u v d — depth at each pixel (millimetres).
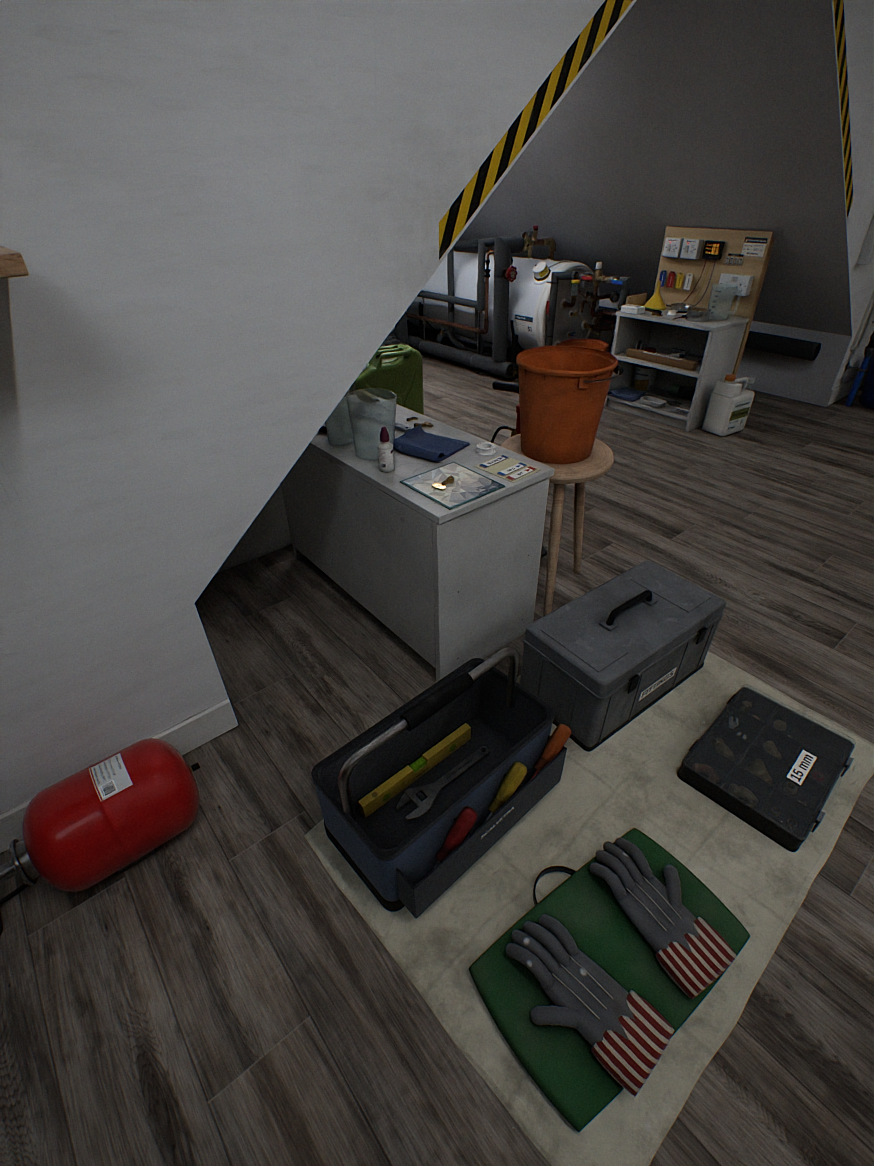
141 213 769
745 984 872
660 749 1244
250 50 759
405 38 877
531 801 1071
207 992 882
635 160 2485
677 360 2708
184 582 1074
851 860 1028
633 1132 735
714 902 946
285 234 902
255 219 864
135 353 844
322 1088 783
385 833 1087
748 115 1983
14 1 601
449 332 3815
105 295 786
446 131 992
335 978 896
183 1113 761
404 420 1577
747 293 2594
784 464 2456
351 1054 814
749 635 1546
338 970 906
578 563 1777
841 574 1771
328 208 926
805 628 1564
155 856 1069
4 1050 820
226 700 1270
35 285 731
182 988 887
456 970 901
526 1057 782
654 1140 728
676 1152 718
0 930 952
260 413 1017
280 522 1921
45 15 622
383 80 886
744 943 895
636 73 2060
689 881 976
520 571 1414
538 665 1276
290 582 1803
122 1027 844
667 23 1817
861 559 1838
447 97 964
